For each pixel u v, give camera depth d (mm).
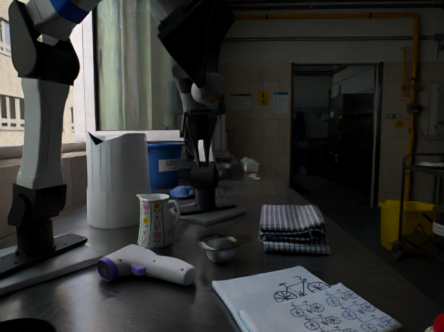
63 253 567
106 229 759
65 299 432
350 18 3831
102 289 461
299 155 7880
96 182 767
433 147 3930
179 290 458
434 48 3820
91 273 515
